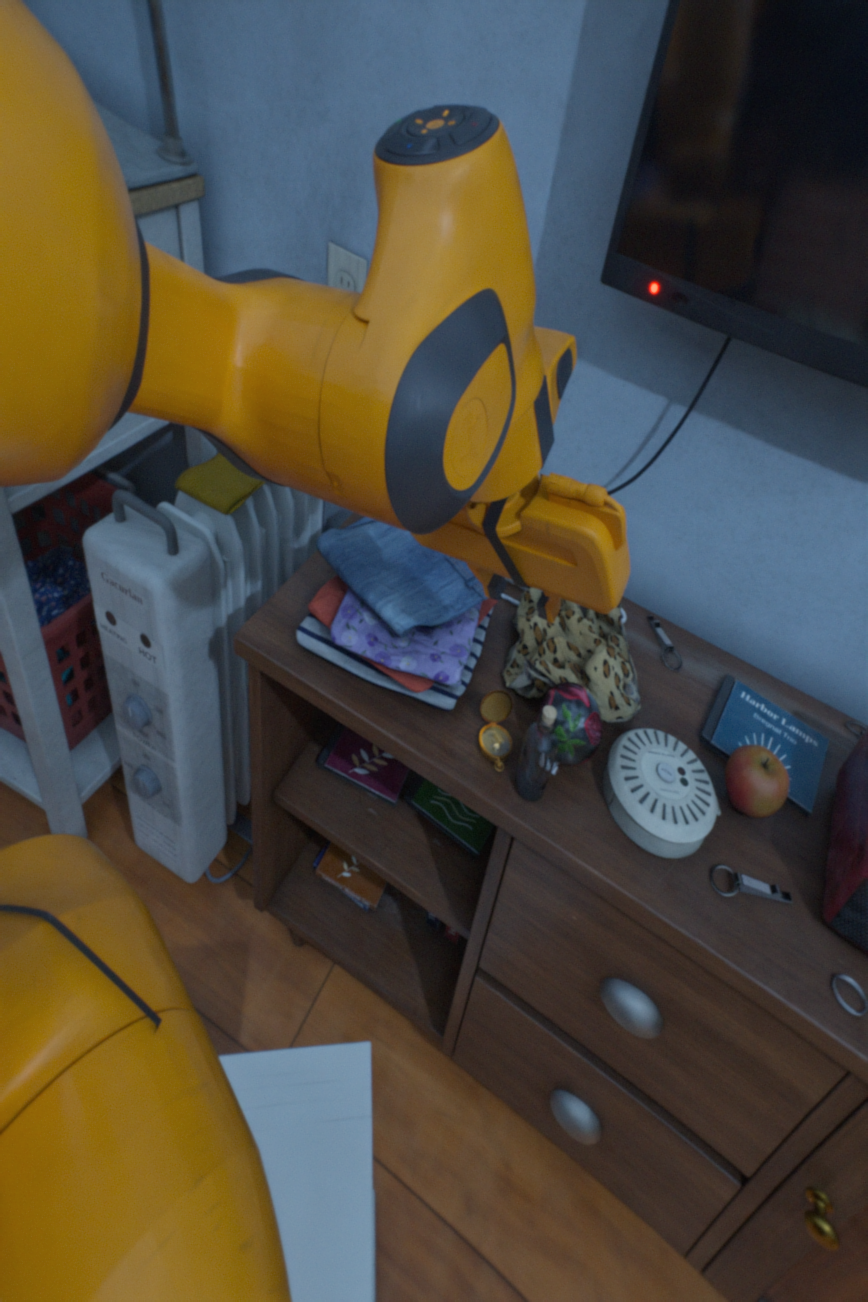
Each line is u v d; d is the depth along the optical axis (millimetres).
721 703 953
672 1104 893
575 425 1021
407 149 358
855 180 682
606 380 973
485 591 629
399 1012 1269
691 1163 926
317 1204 634
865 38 649
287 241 1112
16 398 183
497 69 878
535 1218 1127
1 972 290
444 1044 1107
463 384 352
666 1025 834
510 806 793
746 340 771
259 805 1055
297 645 886
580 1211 1145
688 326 899
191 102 1090
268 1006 1237
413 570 902
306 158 1039
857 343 731
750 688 984
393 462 349
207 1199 297
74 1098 303
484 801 795
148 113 1133
